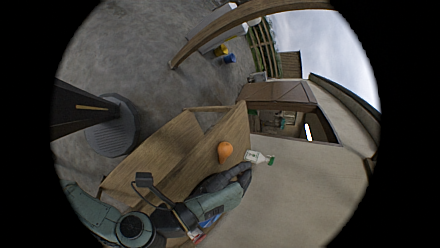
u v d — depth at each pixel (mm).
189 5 680
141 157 602
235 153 520
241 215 382
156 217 62
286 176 485
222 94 1774
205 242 234
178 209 87
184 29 848
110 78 388
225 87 1834
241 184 142
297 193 323
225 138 405
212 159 347
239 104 509
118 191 344
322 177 266
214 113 1642
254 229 257
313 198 208
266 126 5252
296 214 204
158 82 821
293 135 4142
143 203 136
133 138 513
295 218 184
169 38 746
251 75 2992
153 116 840
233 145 482
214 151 352
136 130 539
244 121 572
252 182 586
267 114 4169
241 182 146
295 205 262
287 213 249
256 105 1896
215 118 1680
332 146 353
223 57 1676
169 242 140
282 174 518
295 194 327
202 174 309
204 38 456
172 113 1023
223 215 399
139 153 589
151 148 685
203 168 310
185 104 1155
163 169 779
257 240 176
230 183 144
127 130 470
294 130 3951
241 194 133
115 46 297
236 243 198
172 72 927
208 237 271
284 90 1573
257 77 2730
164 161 792
